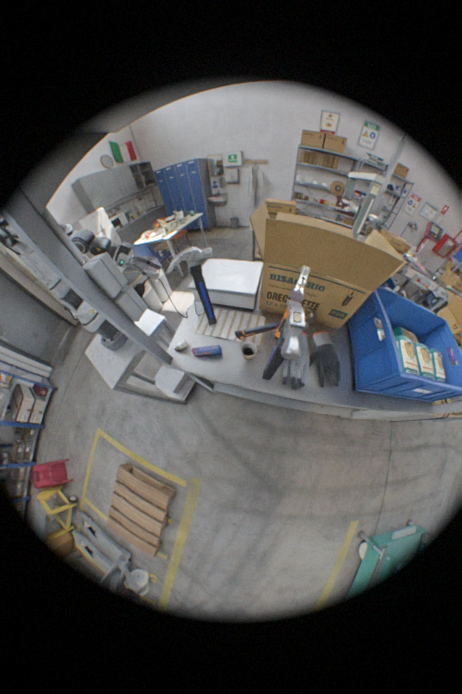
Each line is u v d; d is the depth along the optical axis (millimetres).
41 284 1007
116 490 742
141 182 1784
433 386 226
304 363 462
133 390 589
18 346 943
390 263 228
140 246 1377
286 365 483
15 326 862
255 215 327
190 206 2457
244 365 516
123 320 282
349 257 280
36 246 71
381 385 353
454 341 268
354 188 1371
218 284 561
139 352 553
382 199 916
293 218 503
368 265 271
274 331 573
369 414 750
